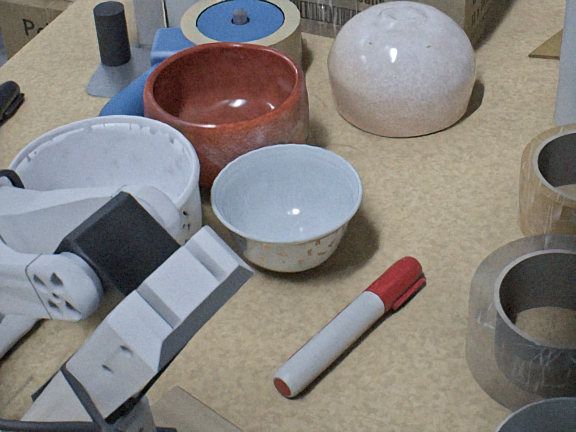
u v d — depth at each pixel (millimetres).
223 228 699
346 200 672
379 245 685
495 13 965
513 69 879
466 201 725
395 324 621
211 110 793
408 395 571
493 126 806
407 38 779
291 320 623
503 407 562
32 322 603
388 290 624
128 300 297
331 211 689
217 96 798
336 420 554
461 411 560
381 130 790
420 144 785
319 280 655
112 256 312
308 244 622
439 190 736
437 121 790
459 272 661
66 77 865
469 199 727
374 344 606
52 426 316
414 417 556
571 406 458
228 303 635
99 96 839
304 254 627
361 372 586
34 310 319
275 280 654
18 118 811
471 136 794
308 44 916
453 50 788
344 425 551
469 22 879
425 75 770
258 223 688
